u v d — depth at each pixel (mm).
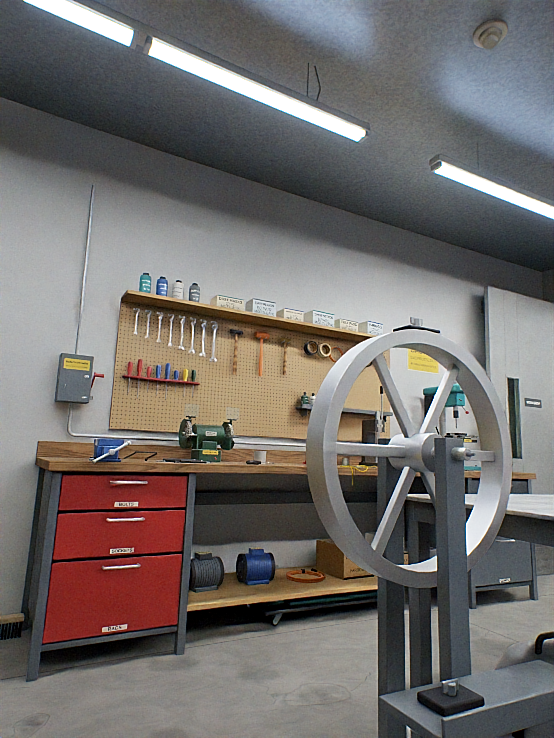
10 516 2827
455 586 945
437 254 4758
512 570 3670
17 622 2650
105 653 2467
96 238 3243
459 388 4045
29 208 3075
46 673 2243
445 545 955
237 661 2420
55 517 2284
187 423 3063
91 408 3098
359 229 4330
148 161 3480
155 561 2474
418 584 993
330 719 1934
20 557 2826
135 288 3323
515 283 5266
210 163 3660
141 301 3264
